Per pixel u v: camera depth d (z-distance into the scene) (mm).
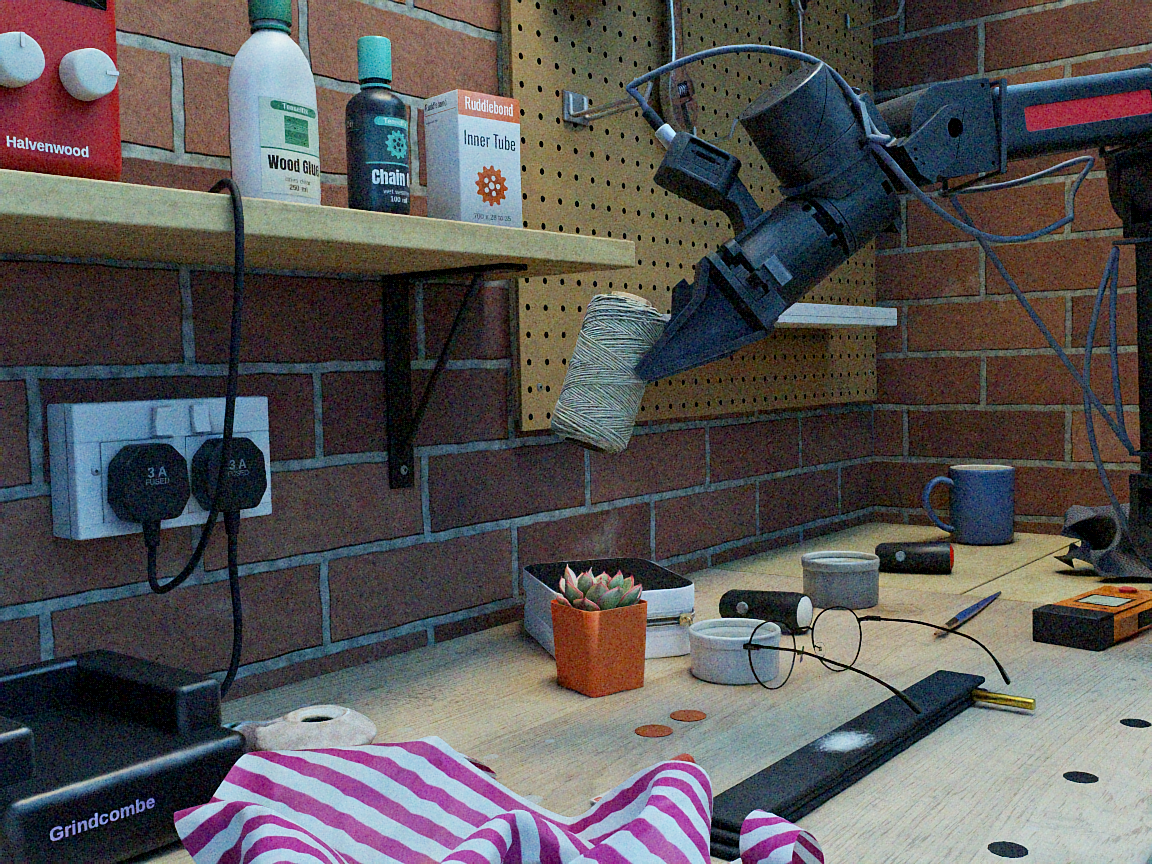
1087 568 1283
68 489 727
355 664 944
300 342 897
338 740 679
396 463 967
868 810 611
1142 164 877
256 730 690
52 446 738
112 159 633
